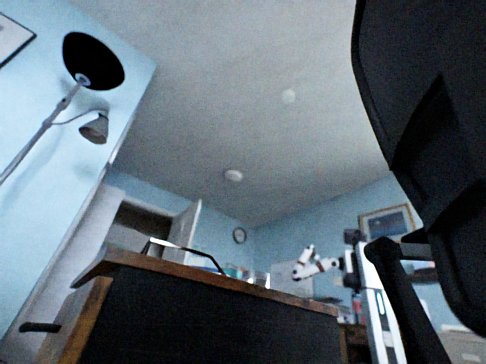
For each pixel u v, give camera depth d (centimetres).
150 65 202.4
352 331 221.7
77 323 25.9
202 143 286.6
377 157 274.3
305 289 331.4
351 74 196.1
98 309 27.3
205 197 402.8
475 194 26.1
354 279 186.0
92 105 159.2
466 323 24.2
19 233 116.0
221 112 243.1
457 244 29.0
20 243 115.0
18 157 102.7
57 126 142.2
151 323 29.6
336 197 353.2
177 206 400.3
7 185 119.8
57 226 124.9
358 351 225.8
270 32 176.4
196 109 243.6
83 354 25.3
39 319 233.9
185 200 413.8
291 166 305.0
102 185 306.2
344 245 311.7
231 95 224.6
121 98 174.1
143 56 201.3
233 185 360.0
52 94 147.2
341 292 290.8
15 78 139.1
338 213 338.9
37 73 146.8
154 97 237.5
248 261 449.9
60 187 131.8
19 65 142.9
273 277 390.0
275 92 216.7
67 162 138.2
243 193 377.1
